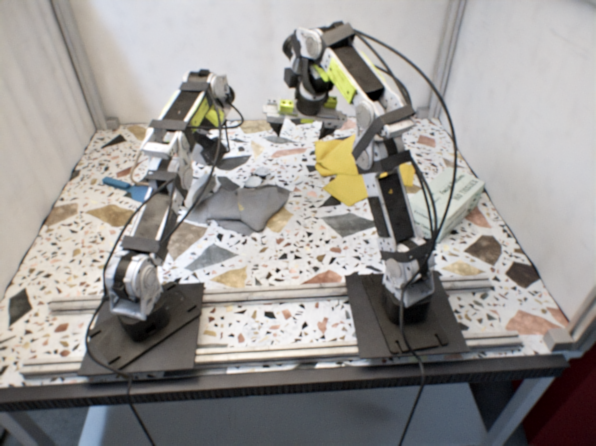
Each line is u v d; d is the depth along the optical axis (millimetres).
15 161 1126
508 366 903
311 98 939
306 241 1182
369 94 820
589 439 1489
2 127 1074
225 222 1238
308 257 1137
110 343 890
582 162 921
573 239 952
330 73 813
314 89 917
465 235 1198
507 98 1204
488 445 1301
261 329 970
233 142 1572
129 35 1460
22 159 1151
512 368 900
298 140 1581
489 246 1166
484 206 1293
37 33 1258
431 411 1434
